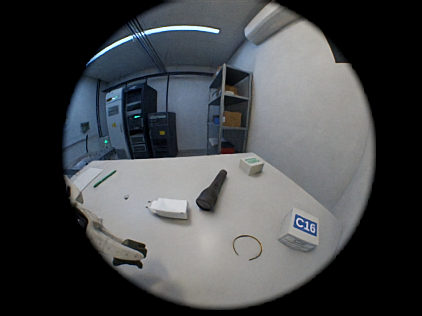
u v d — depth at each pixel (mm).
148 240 82
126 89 880
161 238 97
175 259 67
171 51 943
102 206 76
